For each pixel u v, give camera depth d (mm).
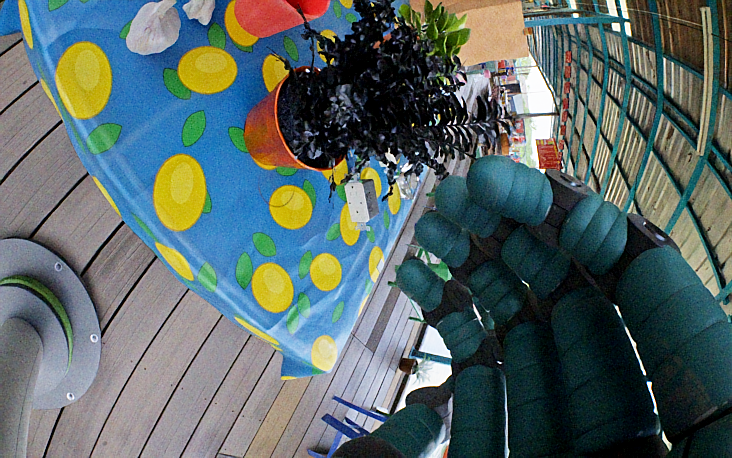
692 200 1341
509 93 11553
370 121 164
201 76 221
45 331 237
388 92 166
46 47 63
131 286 583
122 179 160
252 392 965
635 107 2441
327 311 415
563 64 6323
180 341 716
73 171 406
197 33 204
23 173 245
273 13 221
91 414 328
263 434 965
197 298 804
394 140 212
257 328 304
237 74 261
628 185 2840
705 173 1132
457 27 388
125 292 560
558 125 7827
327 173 416
